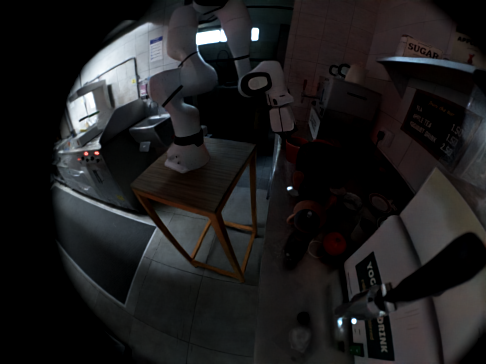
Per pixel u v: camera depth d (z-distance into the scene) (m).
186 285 0.914
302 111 1.212
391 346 0.124
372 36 0.701
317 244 0.414
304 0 0.552
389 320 0.154
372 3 0.485
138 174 1.156
